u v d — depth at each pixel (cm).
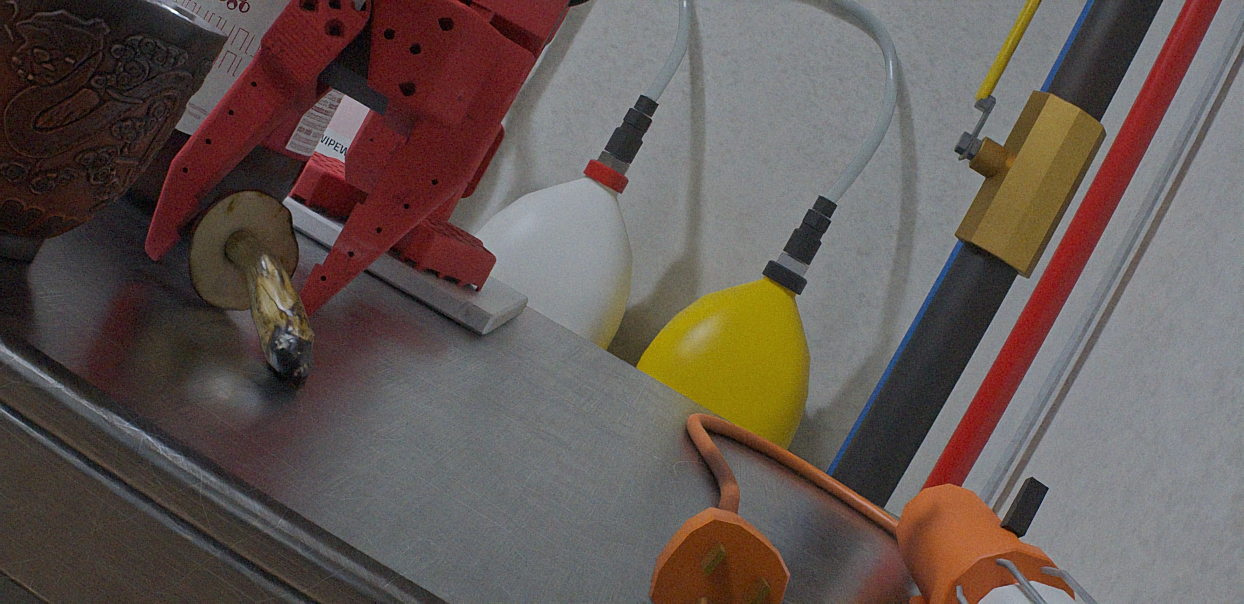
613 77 149.6
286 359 37.2
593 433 55.2
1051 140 109.5
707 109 149.1
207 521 27.8
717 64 148.8
